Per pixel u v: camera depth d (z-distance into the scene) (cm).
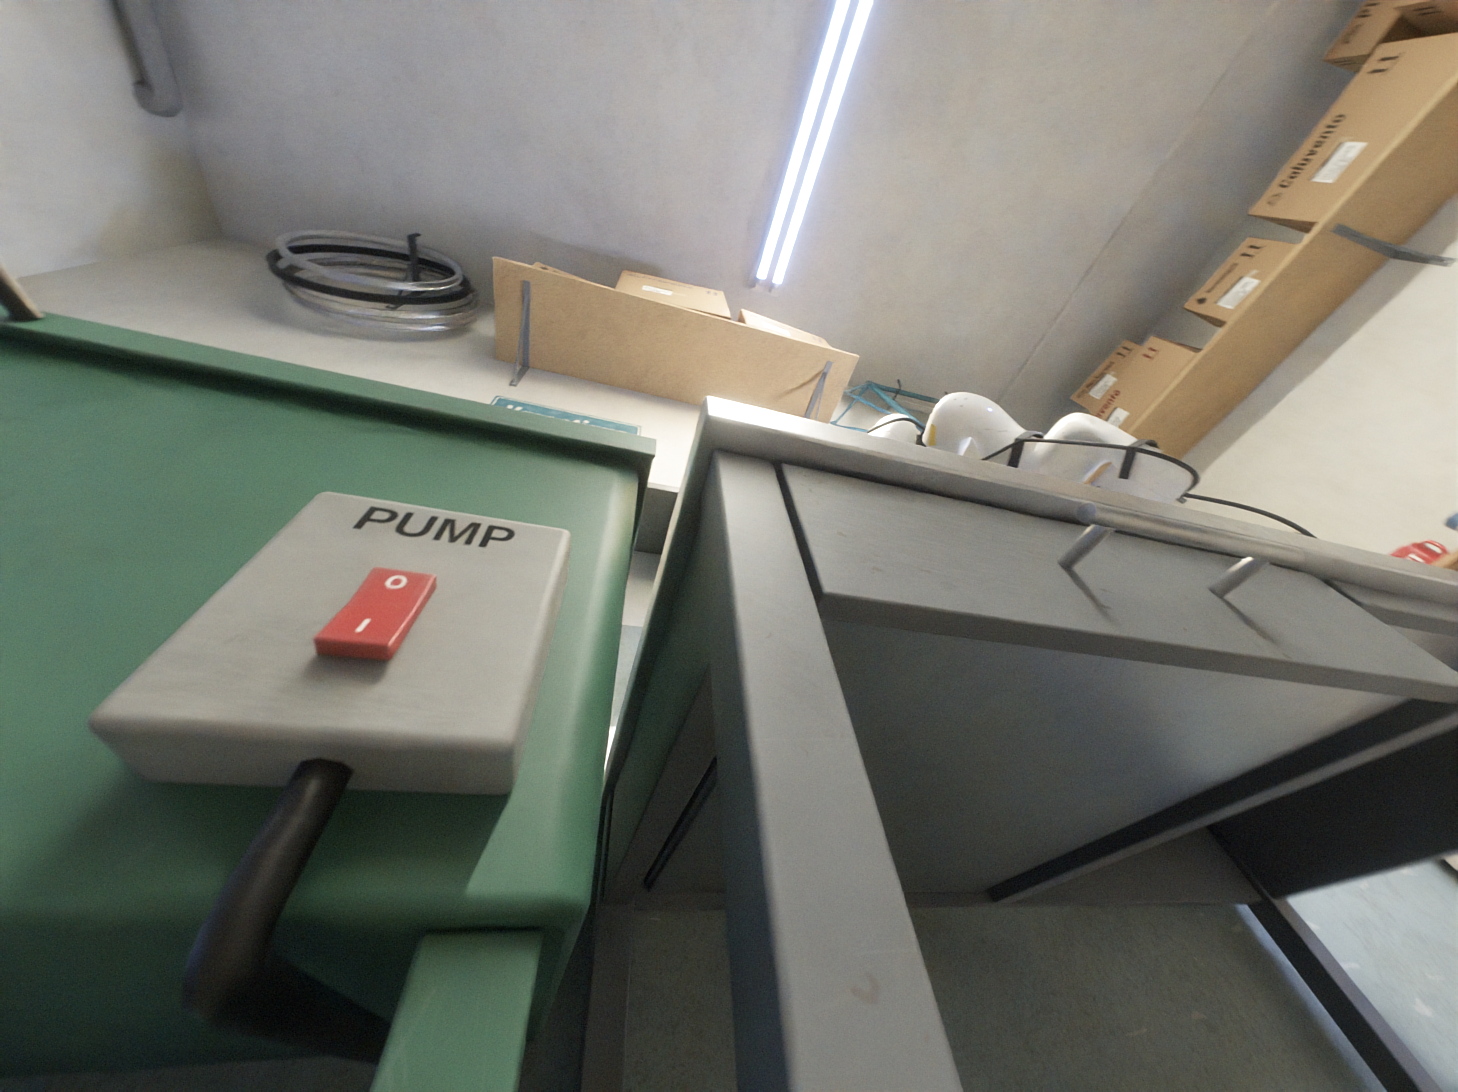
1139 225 193.8
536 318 151.5
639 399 165.4
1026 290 207.7
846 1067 9.6
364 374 130.7
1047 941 66.0
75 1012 18.6
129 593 16.8
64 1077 38.4
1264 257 164.0
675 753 28.9
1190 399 182.8
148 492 20.2
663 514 98.2
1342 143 145.3
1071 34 156.1
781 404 176.0
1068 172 180.6
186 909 11.6
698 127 165.7
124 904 11.3
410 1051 11.5
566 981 50.3
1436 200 143.2
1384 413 149.2
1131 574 30.1
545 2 144.6
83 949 12.5
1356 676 28.5
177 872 11.9
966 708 29.8
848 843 12.9
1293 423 169.3
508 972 13.0
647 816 35.3
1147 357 189.9
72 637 15.3
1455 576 44.0
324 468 24.1
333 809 12.4
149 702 11.6
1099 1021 60.3
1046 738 33.4
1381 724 34.8
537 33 148.7
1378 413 150.4
